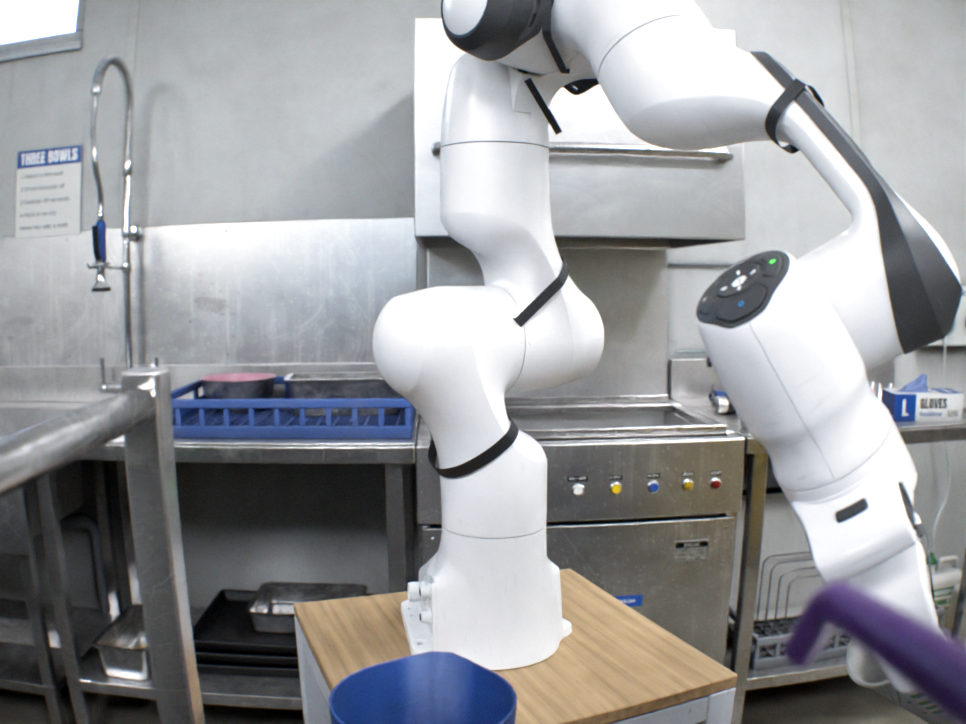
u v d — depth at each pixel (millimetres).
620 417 2520
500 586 822
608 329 2534
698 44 590
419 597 910
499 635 821
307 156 2512
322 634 904
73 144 2477
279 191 2519
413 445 1875
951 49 2542
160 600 461
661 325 2539
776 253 483
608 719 722
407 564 2514
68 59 2449
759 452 1904
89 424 356
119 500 2588
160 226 2511
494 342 791
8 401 2525
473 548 825
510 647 821
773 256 481
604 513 1911
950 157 2577
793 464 483
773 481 2655
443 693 558
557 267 827
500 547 820
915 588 433
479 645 822
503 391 813
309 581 2632
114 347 2539
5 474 270
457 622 832
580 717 711
